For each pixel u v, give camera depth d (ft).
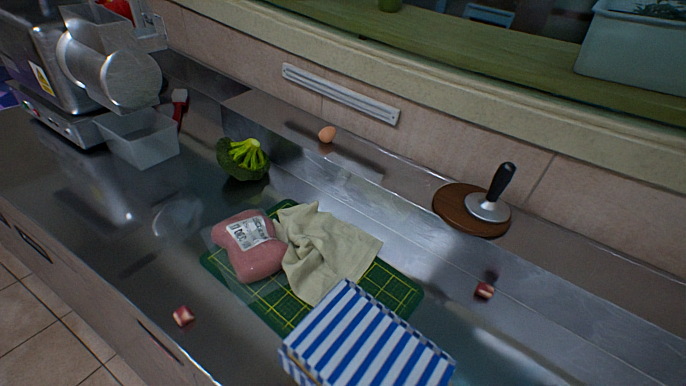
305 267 2.708
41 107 3.638
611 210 2.692
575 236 2.850
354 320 2.195
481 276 2.916
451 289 2.847
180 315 2.420
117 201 3.228
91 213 3.106
